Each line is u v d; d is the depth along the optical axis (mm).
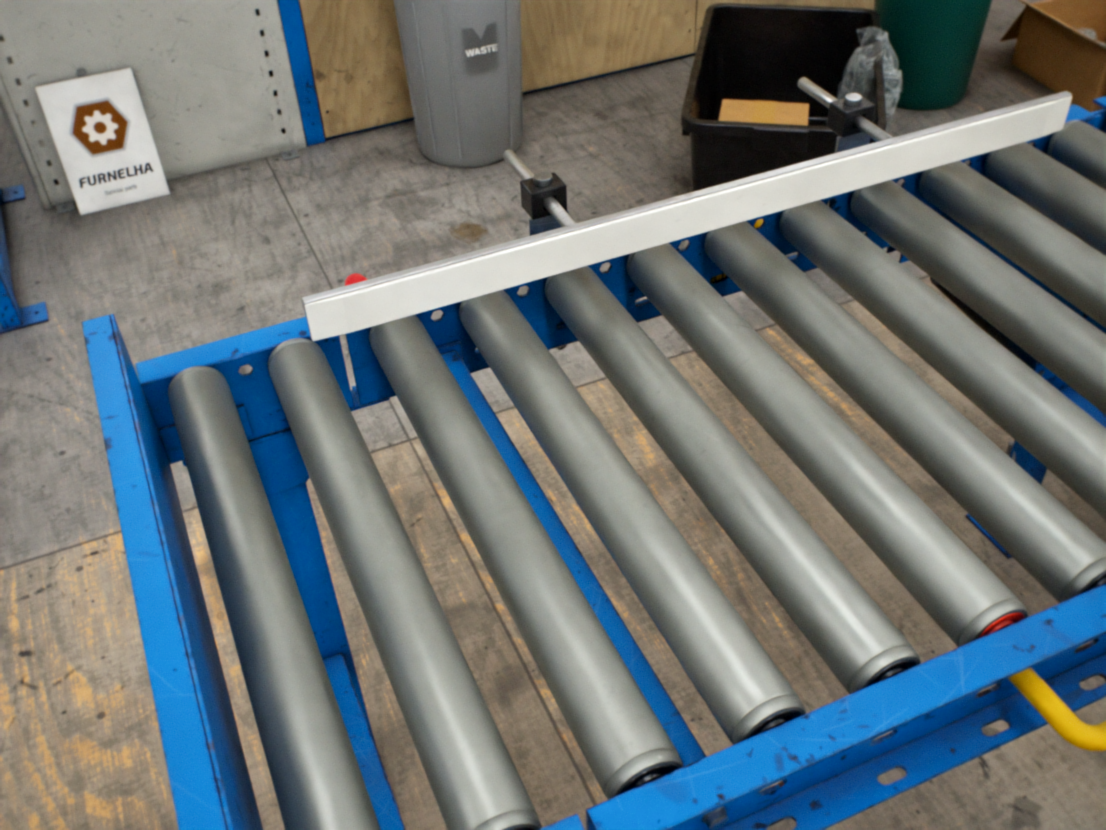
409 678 676
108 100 2507
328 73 2704
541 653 697
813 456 819
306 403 872
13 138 2900
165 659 609
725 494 787
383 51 2727
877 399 868
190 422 863
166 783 1461
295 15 2586
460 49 2462
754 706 649
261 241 2467
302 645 699
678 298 968
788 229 1073
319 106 2750
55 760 1494
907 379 862
